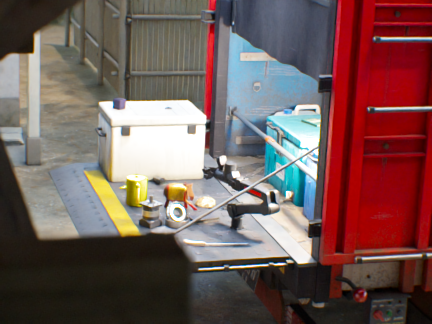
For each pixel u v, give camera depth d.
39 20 0.951
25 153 9.573
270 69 7.187
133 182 6.116
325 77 5.164
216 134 7.162
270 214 5.657
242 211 5.799
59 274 0.753
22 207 1.203
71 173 6.771
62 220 8.176
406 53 5.238
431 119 5.315
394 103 5.289
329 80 5.170
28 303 0.752
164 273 0.775
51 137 10.440
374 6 5.082
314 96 7.322
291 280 5.551
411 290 5.654
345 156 5.290
